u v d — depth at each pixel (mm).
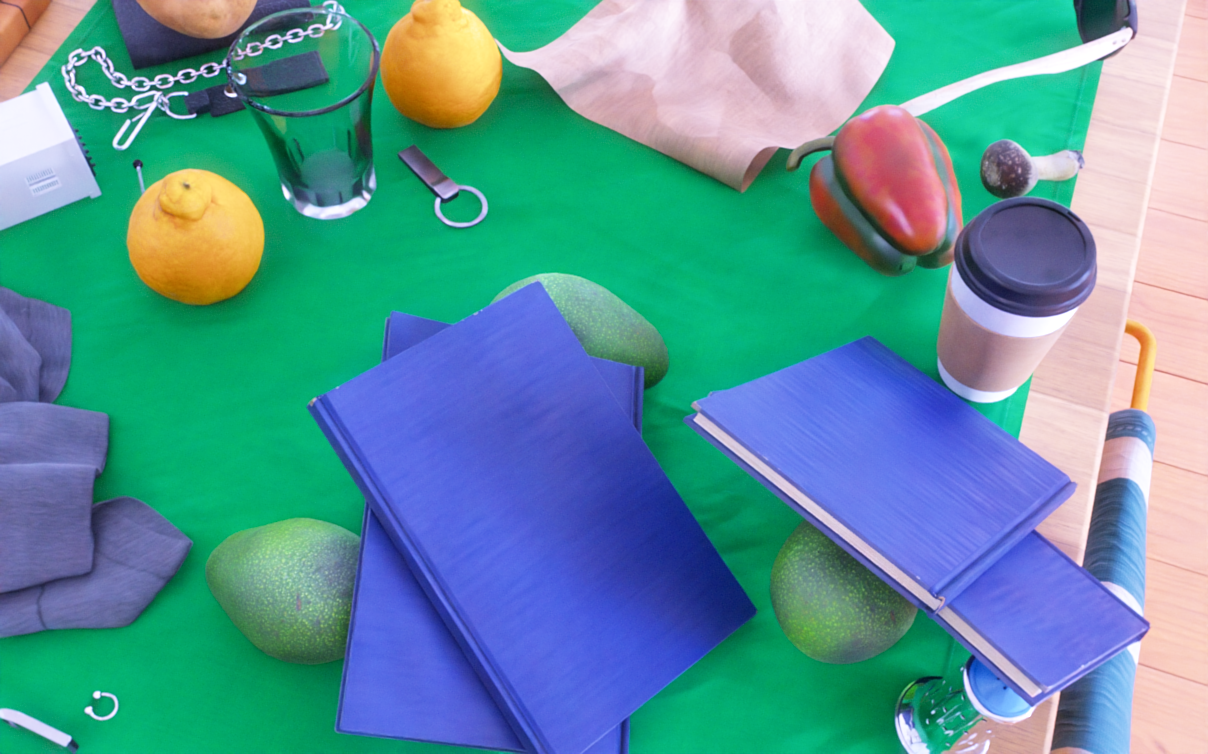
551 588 621
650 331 717
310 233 800
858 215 757
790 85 850
